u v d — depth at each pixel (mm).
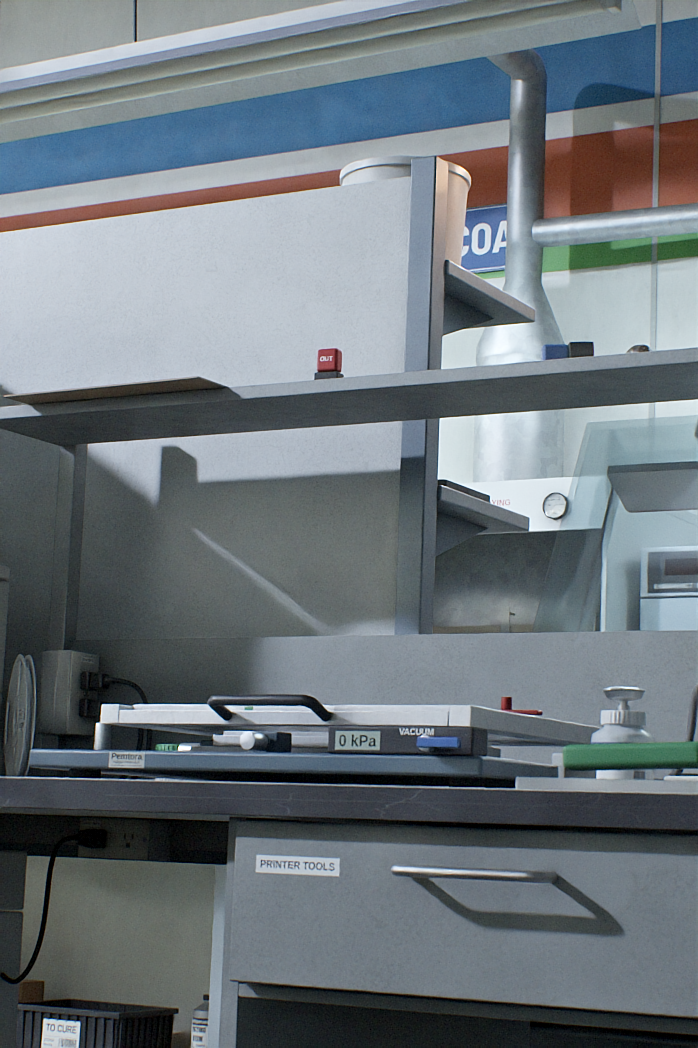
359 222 2993
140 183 6859
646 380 2486
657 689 2567
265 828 1973
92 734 2968
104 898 6506
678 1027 1768
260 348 3044
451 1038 2362
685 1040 2630
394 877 1899
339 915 1921
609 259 5978
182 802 2002
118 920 6468
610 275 5971
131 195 6870
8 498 3234
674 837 1774
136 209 6850
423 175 2933
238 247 3091
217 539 3031
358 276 2980
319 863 1939
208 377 3082
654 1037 2655
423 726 2026
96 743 2283
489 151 6226
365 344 2957
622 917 1786
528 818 1823
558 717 2626
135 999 6394
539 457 5711
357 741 2058
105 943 6479
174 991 6330
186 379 2664
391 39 5025
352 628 2898
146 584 3081
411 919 1884
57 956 6561
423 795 1877
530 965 1821
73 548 3033
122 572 3106
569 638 2635
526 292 5826
